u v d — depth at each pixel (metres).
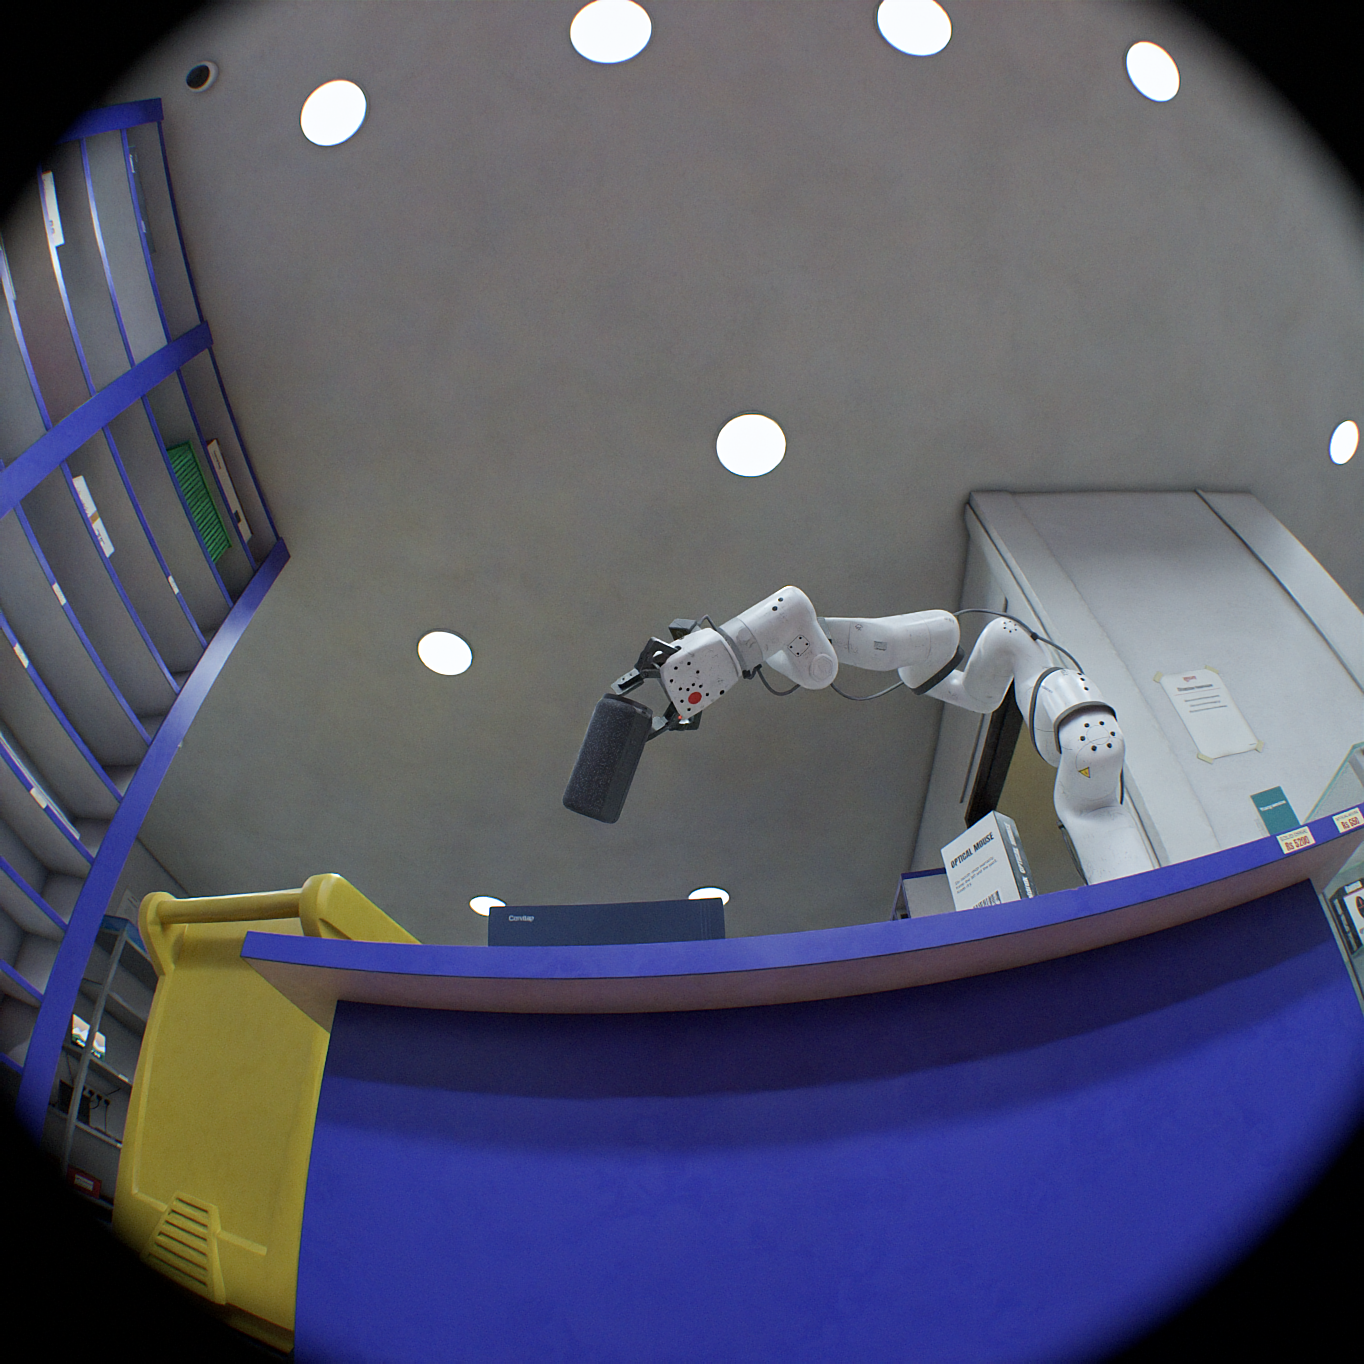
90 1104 2.519
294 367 1.984
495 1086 0.645
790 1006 0.694
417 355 2.008
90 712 1.482
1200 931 0.660
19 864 1.207
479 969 0.661
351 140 1.527
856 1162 0.554
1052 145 1.558
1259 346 1.894
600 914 1.068
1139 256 1.758
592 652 2.788
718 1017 0.693
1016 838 0.764
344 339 1.946
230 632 1.996
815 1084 0.624
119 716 1.491
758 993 0.679
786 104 1.551
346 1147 0.580
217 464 1.961
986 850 0.758
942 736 3.067
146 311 1.530
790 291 1.929
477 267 1.844
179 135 1.371
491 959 0.669
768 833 3.554
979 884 0.744
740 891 3.902
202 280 1.730
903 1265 0.462
